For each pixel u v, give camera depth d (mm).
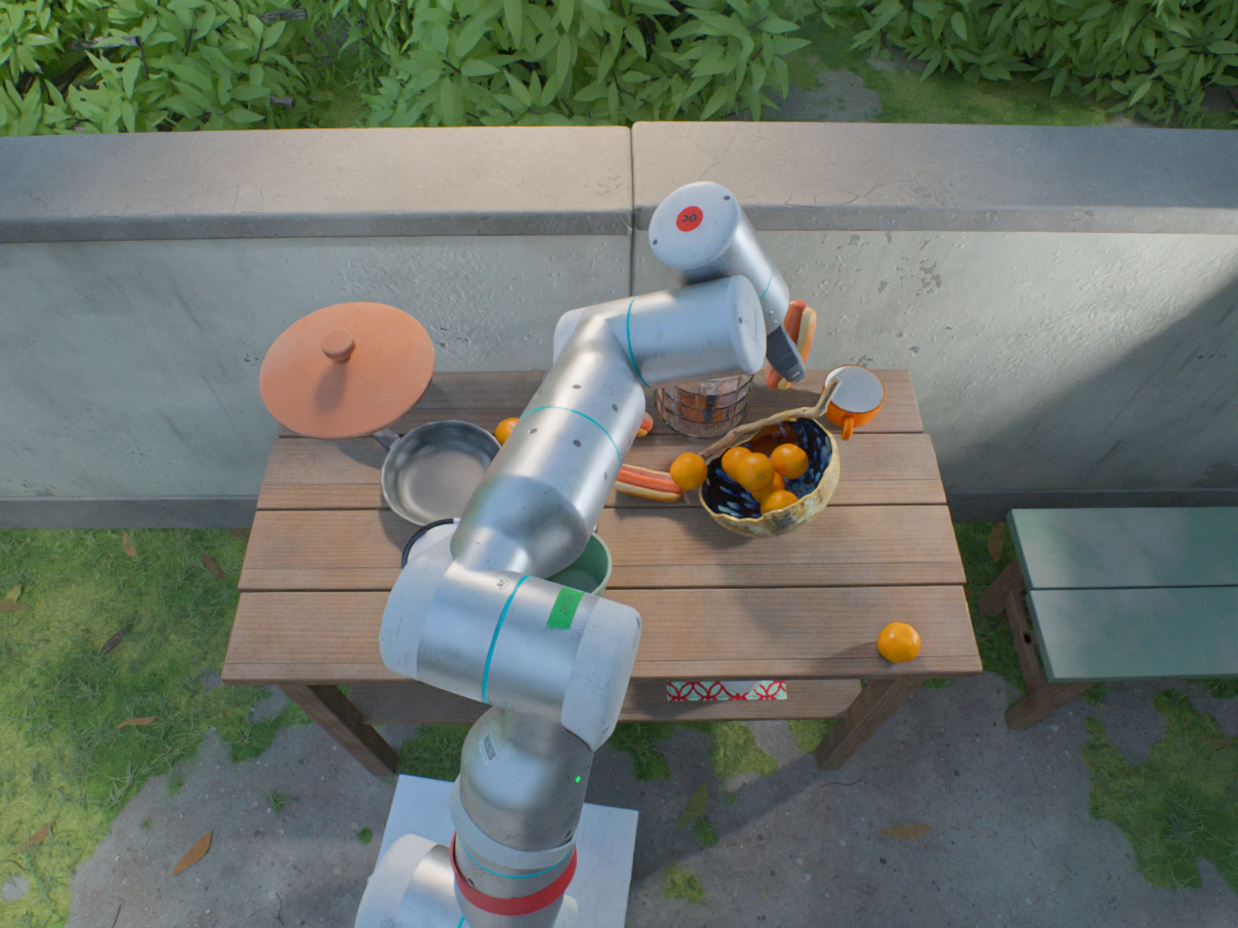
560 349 889
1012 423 1867
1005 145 1417
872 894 1768
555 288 1498
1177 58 2935
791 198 1337
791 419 1375
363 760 1765
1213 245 1421
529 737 620
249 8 3138
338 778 1886
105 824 1822
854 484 1422
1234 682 2018
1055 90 3246
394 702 1657
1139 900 1760
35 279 1452
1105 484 2099
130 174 1374
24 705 1955
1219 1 2736
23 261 1416
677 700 1663
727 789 1883
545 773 631
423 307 1534
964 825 1843
